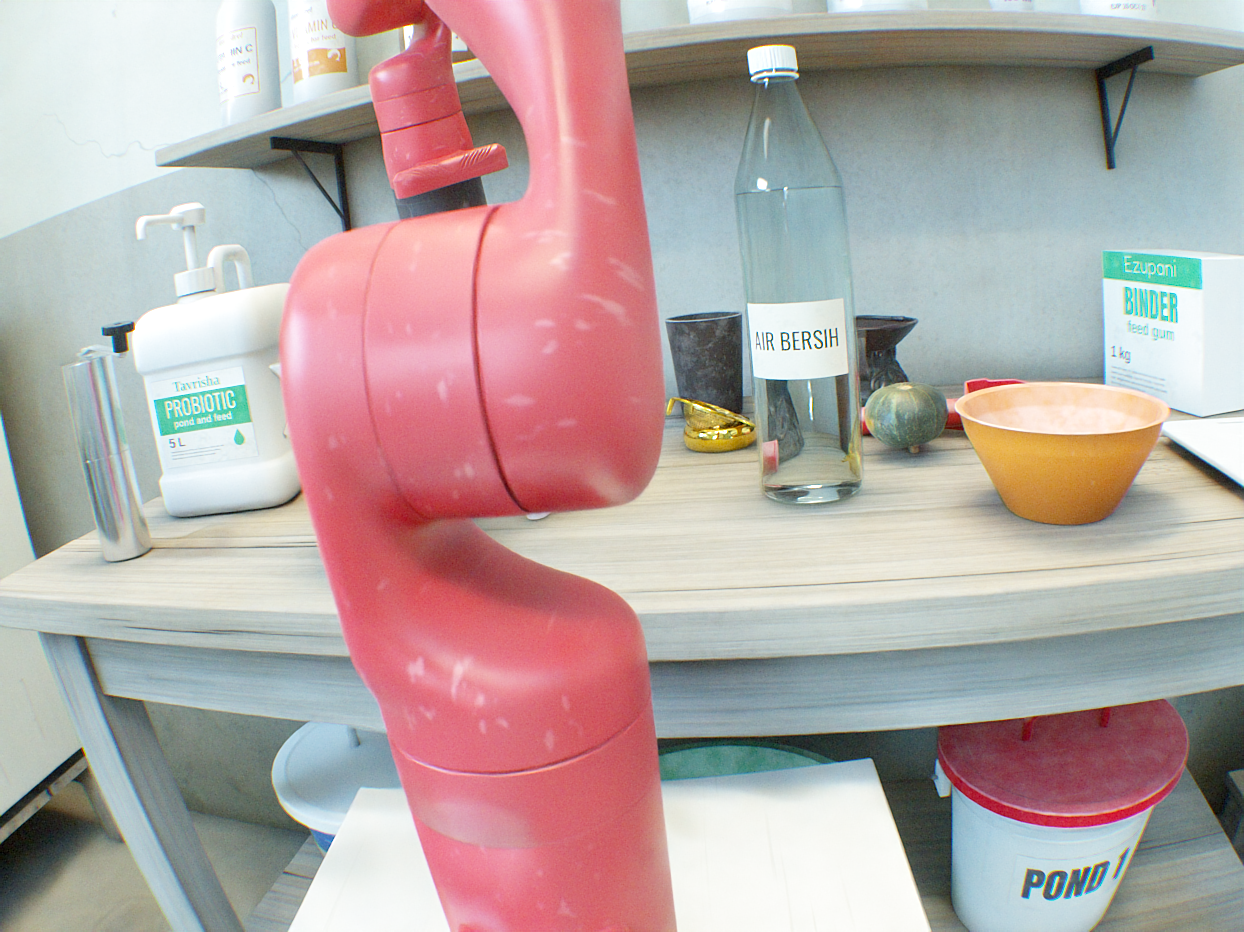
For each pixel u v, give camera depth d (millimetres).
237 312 717
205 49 1029
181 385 734
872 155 923
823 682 507
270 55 883
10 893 1135
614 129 229
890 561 492
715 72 885
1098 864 641
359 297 211
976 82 871
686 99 945
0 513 1135
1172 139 831
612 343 209
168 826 701
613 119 230
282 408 785
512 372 203
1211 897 677
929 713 500
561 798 242
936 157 908
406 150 623
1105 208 878
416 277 210
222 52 859
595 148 217
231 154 920
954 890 787
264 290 773
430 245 215
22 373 1252
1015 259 921
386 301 209
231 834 1392
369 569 229
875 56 819
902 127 906
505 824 242
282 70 1020
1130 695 471
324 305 212
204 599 550
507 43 233
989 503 567
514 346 202
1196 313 677
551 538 606
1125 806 595
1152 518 486
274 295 786
